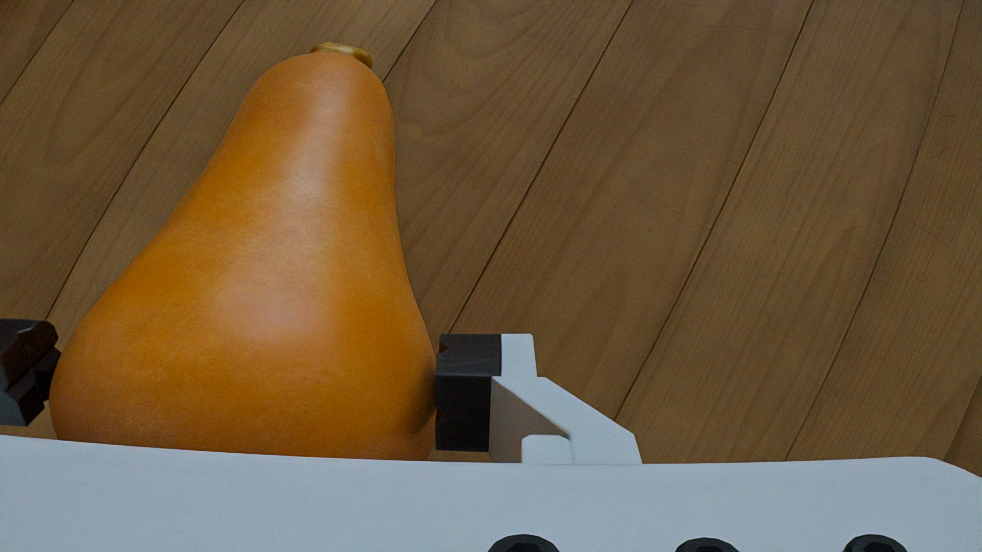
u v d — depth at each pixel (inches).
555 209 6.73
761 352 6.70
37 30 6.65
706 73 6.96
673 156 6.85
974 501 2.54
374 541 2.41
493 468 2.87
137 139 6.59
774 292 6.77
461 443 4.42
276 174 4.90
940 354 6.80
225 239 4.48
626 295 6.69
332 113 5.34
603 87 6.88
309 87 5.44
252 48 6.74
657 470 2.86
